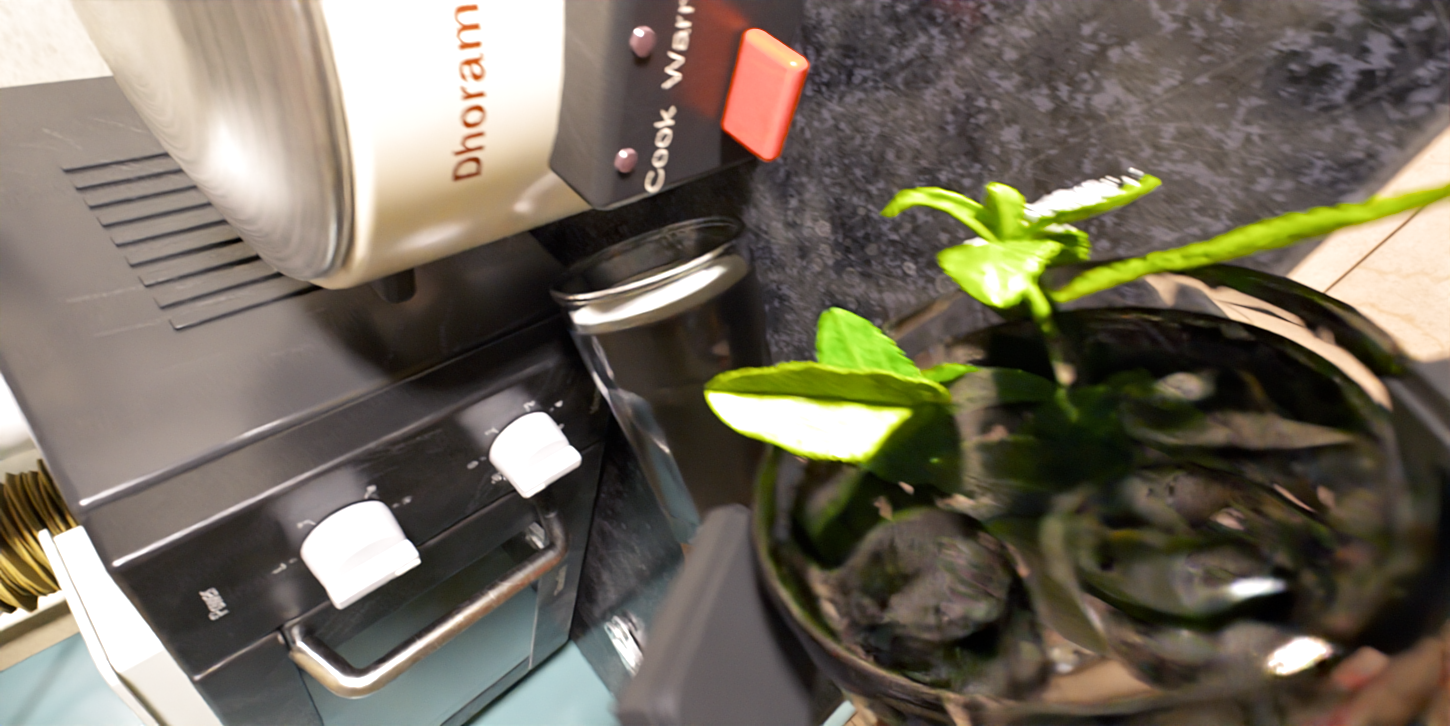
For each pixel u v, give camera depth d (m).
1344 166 0.181
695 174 0.252
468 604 0.416
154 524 0.285
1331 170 0.183
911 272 0.277
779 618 0.112
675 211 0.364
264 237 0.248
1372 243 0.842
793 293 0.327
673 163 0.239
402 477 0.355
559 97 0.218
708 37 0.213
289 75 0.175
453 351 0.373
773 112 0.224
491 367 0.371
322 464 0.315
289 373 0.342
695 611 0.097
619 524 0.567
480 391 0.359
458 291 0.401
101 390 0.317
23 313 0.335
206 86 0.194
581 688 0.810
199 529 0.288
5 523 0.488
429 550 0.420
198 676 0.351
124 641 0.411
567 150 0.226
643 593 0.586
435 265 0.411
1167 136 0.203
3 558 0.482
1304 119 0.182
